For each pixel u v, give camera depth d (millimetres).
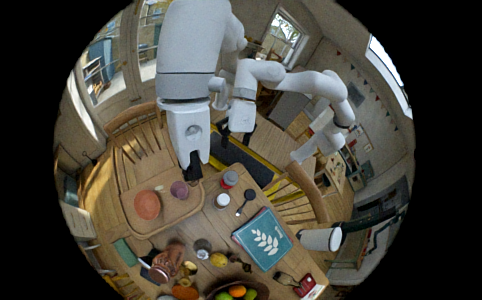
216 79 105
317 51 1619
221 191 496
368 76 758
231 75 581
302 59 1900
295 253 393
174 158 494
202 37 60
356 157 1981
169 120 121
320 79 220
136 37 363
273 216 469
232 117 317
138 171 557
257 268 329
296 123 2465
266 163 726
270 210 482
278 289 246
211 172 1300
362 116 1475
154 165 617
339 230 662
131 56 525
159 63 72
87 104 378
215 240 374
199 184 443
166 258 159
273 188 1244
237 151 1244
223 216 439
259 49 1194
